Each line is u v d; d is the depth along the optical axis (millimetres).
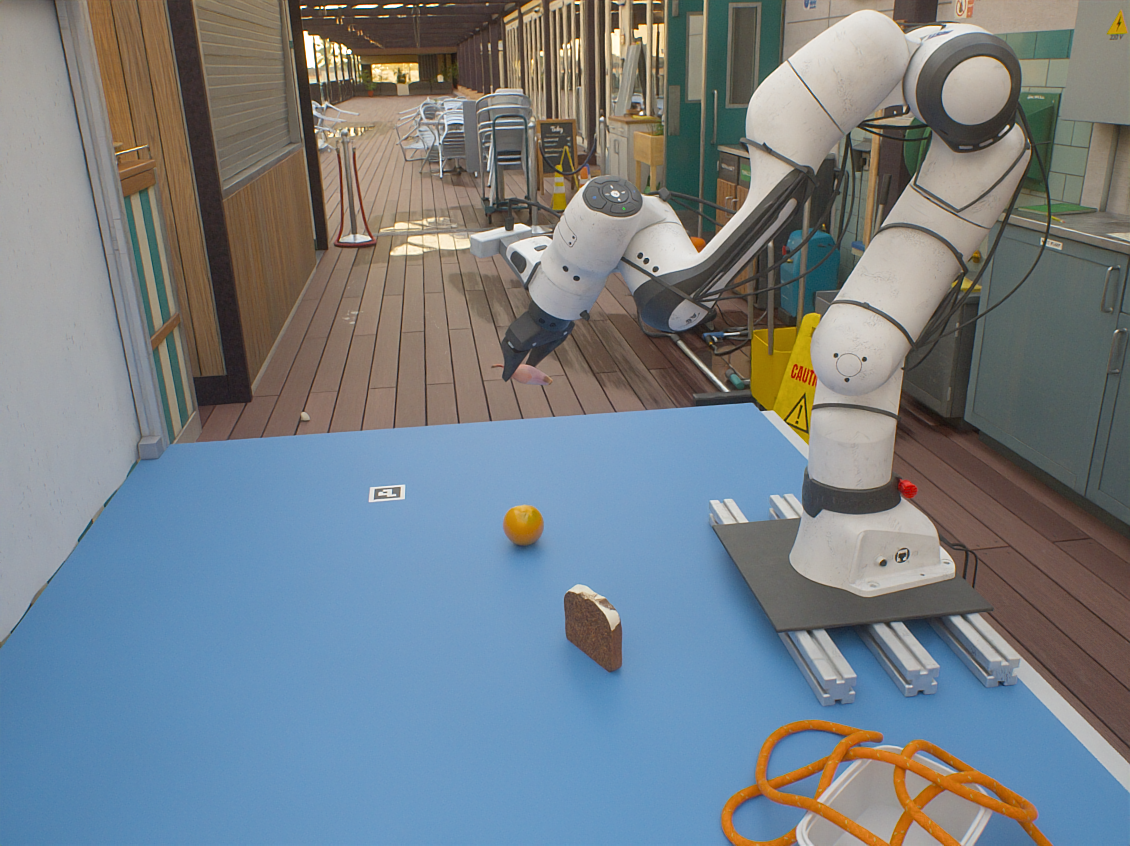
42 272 1510
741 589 1366
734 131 6246
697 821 951
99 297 1750
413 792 999
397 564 1460
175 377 3180
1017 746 1042
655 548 1488
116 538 1566
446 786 1006
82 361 1638
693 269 1104
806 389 3175
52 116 1589
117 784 1021
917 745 934
